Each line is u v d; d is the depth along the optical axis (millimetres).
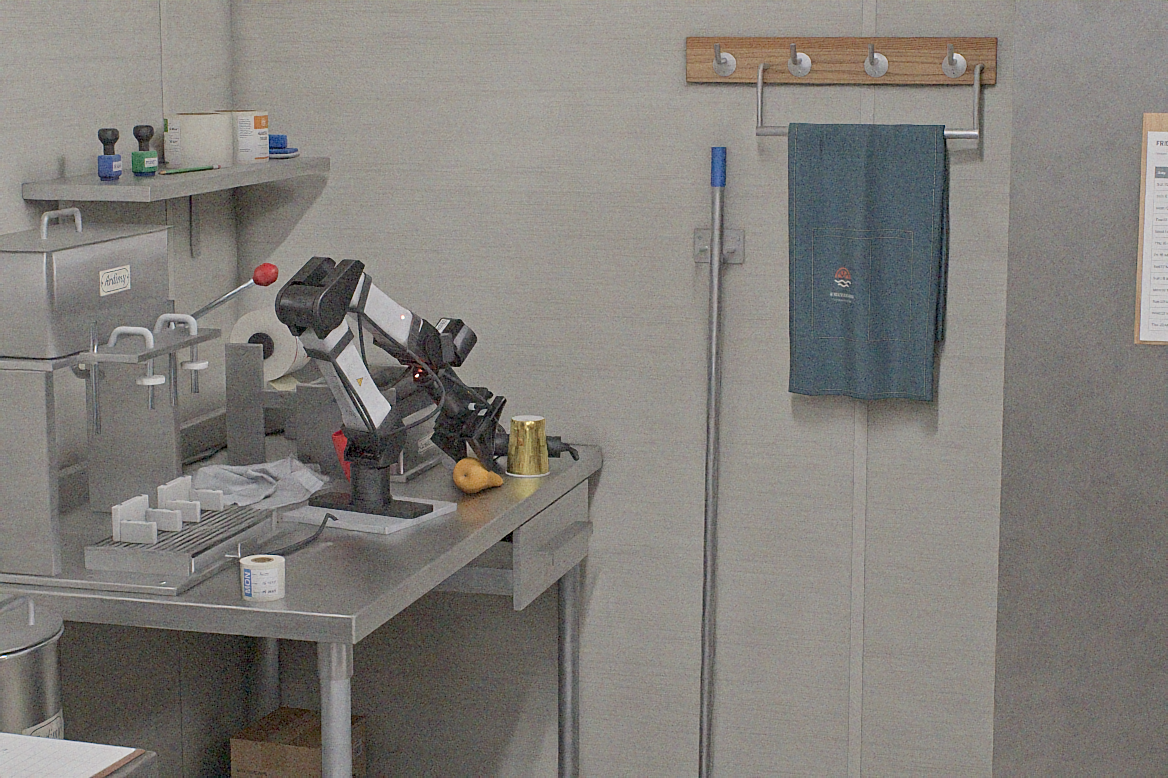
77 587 3078
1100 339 3034
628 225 4033
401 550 3295
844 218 3831
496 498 3646
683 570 4105
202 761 4211
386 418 3475
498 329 4134
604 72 4002
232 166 3861
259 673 4281
